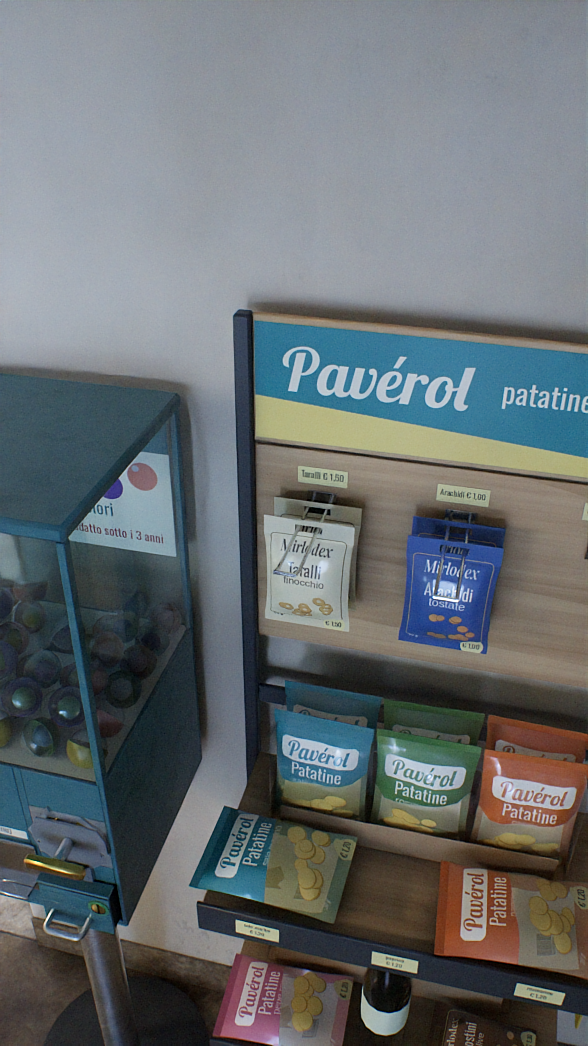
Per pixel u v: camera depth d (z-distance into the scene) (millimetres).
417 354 931
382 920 1080
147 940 1781
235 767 1429
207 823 1525
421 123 858
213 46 865
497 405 940
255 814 1214
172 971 1810
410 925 1074
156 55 882
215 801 1488
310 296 980
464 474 997
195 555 1215
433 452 987
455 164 871
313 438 1014
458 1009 1288
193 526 1189
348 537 995
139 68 893
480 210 889
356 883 1124
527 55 805
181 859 1601
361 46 834
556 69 806
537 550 1027
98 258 1016
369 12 817
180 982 1823
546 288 914
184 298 1017
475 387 935
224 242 971
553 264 899
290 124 888
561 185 858
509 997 1022
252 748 1306
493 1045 1227
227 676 1324
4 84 934
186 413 1098
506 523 1018
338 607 1039
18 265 1045
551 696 1197
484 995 1288
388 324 927
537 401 927
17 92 935
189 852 1584
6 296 1071
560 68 804
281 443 1030
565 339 937
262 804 1229
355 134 879
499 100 831
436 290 943
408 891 1114
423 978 1042
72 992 1799
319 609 1038
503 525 1020
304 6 827
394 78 843
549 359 900
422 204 899
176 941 1756
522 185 867
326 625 1071
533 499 993
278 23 841
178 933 1739
